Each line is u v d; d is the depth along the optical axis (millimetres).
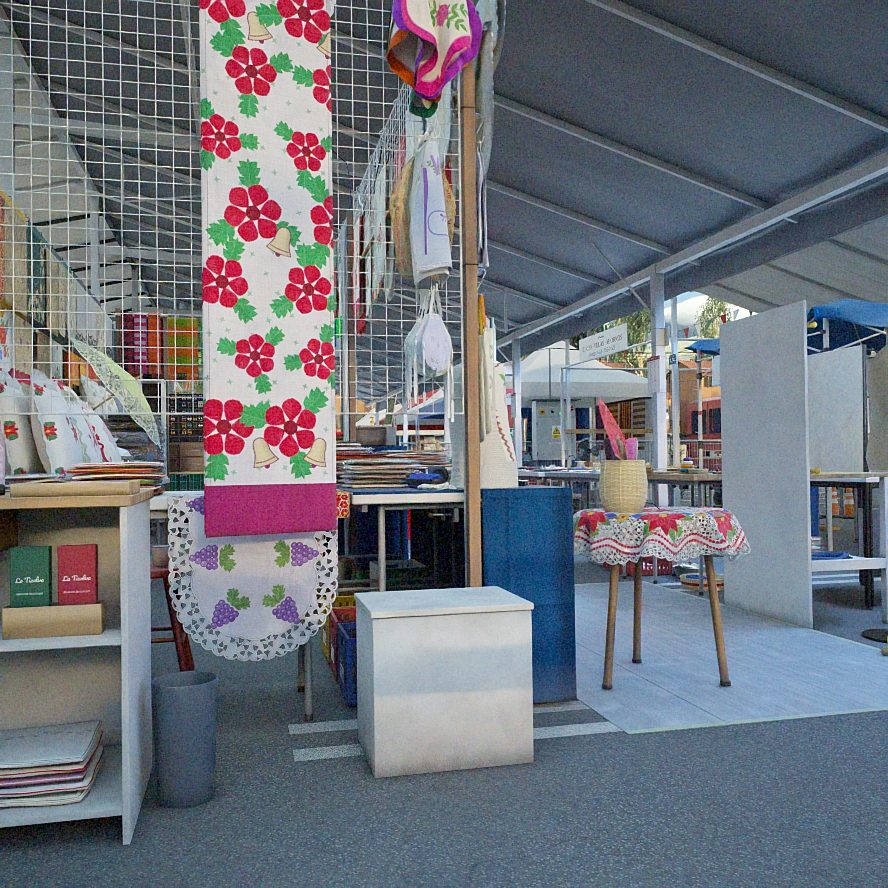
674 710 2858
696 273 6707
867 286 10669
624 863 1786
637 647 3507
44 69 6503
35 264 5042
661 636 4055
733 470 4828
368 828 1975
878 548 4888
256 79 2405
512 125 5324
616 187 5751
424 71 2575
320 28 2502
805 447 4212
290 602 2693
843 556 4310
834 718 2756
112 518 2358
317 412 2477
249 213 2388
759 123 4542
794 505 4300
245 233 2381
